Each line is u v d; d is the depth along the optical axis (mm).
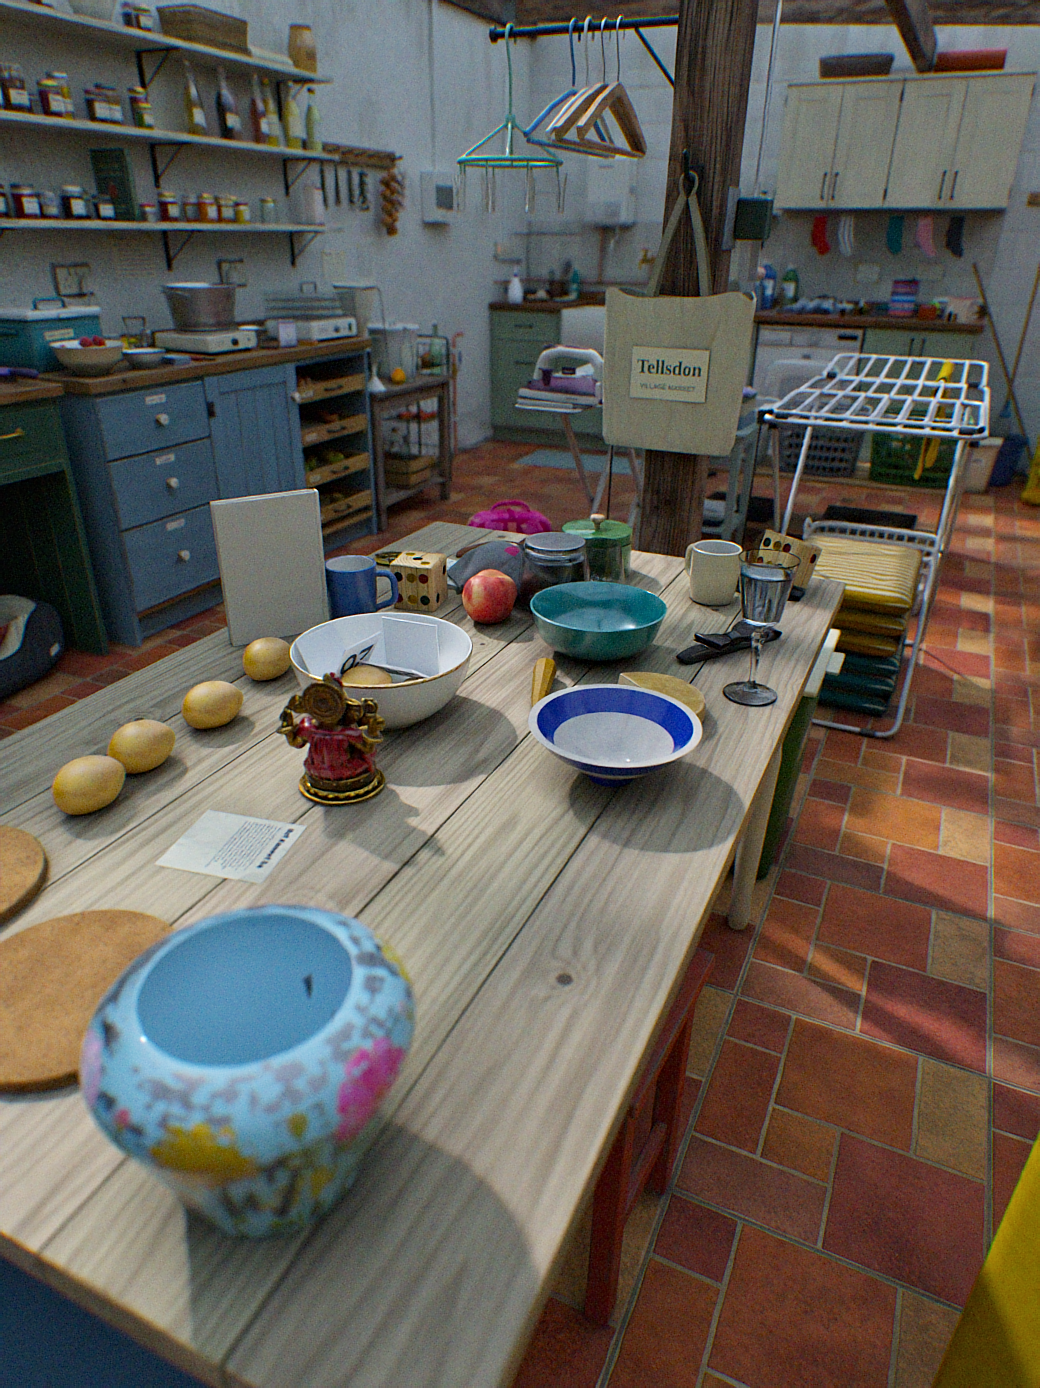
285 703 1208
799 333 5387
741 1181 1426
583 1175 607
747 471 3961
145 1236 567
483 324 6086
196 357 3247
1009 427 5425
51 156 3115
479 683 1268
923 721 2792
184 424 3176
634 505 3068
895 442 3888
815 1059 1639
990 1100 1568
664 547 2089
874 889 2069
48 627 2980
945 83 4833
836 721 2786
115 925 801
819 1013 1737
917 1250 1332
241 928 649
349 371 4135
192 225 3449
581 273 6336
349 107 4438
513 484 5375
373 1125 553
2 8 2706
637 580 1654
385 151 4711
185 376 3130
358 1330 520
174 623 3416
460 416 6058
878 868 2138
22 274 3107
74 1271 547
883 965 1853
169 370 3061
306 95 4157
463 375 5983
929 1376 1184
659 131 5784
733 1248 1333
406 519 4694
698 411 1866
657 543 2092
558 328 5975
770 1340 1221
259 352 3508
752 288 5913
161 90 3457
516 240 6265
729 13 1625
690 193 1765
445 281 5549
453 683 1110
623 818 978
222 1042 651
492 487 5306
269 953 657
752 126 5561
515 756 1092
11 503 3029
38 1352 789
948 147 4938
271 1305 531
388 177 4671
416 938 808
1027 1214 840
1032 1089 1588
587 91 1816
